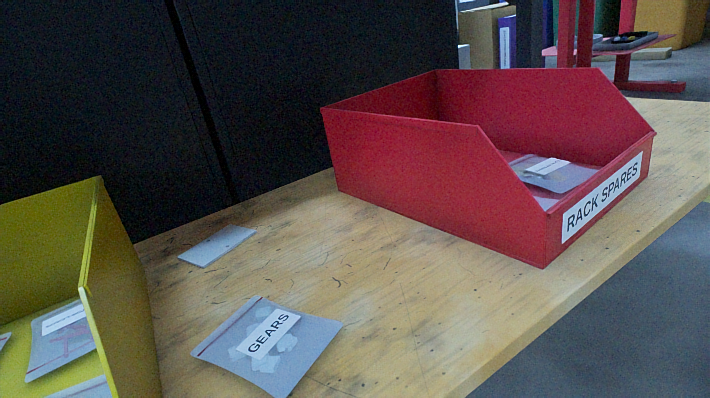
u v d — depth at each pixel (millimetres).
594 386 466
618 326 536
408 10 769
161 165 605
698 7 1898
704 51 1814
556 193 439
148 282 430
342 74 729
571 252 349
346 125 481
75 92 525
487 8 1850
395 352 284
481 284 332
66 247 406
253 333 304
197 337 335
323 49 696
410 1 765
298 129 711
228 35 607
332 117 499
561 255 348
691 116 579
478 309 307
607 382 467
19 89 494
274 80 664
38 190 532
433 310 315
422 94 615
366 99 551
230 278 408
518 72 513
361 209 497
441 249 388
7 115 494
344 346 297
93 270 232
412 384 257
